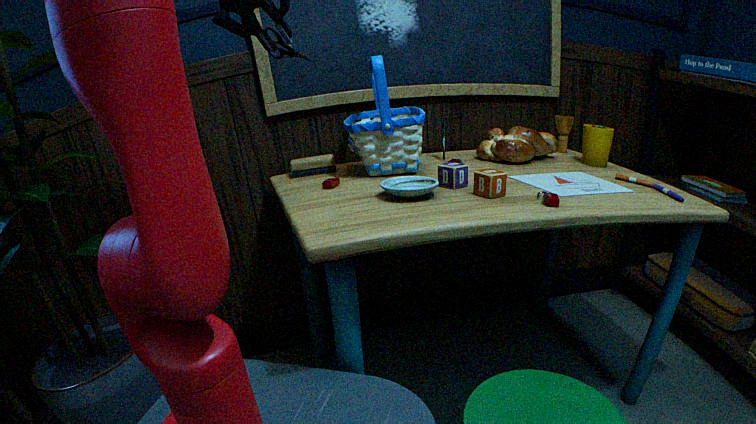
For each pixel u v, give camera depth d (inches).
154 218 10.23
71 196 26.41
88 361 33.33
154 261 10.84
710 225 35.28
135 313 13.83
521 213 19.49
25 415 39.35
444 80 30.12
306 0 24.52
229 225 38.55
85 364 33.07
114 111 8.35
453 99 31.70
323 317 43.93
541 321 45.55
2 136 27.74
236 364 15.59
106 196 34.25
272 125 32.35
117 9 6.73
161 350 14.55
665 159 35.38
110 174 32.90
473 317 48.20
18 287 38.43
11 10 20.50
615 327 42.52
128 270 11.47
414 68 29.29
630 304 45.52
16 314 40.48
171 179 10.00
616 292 47.21
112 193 34.18
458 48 27.92
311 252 19.40
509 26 26.14
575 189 22.25
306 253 19.62
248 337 47.88
